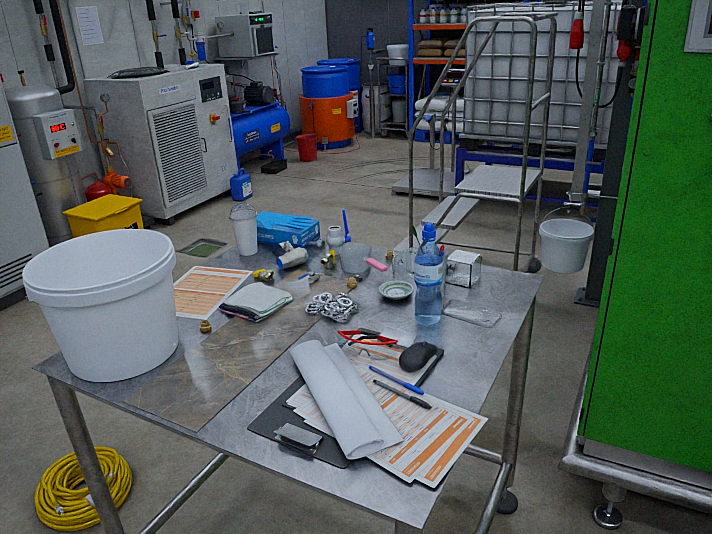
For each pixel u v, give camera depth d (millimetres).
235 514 2034
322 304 1503
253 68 6446
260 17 5633
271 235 1894
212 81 4866
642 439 1737
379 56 7465
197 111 4758
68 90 4261
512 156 4484
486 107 4436
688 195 1394
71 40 4401
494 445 2283
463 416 1092
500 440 2306
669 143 1367
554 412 2440
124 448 2367
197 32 5191
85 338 1191
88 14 4486
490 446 2279
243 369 1278
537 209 3467
